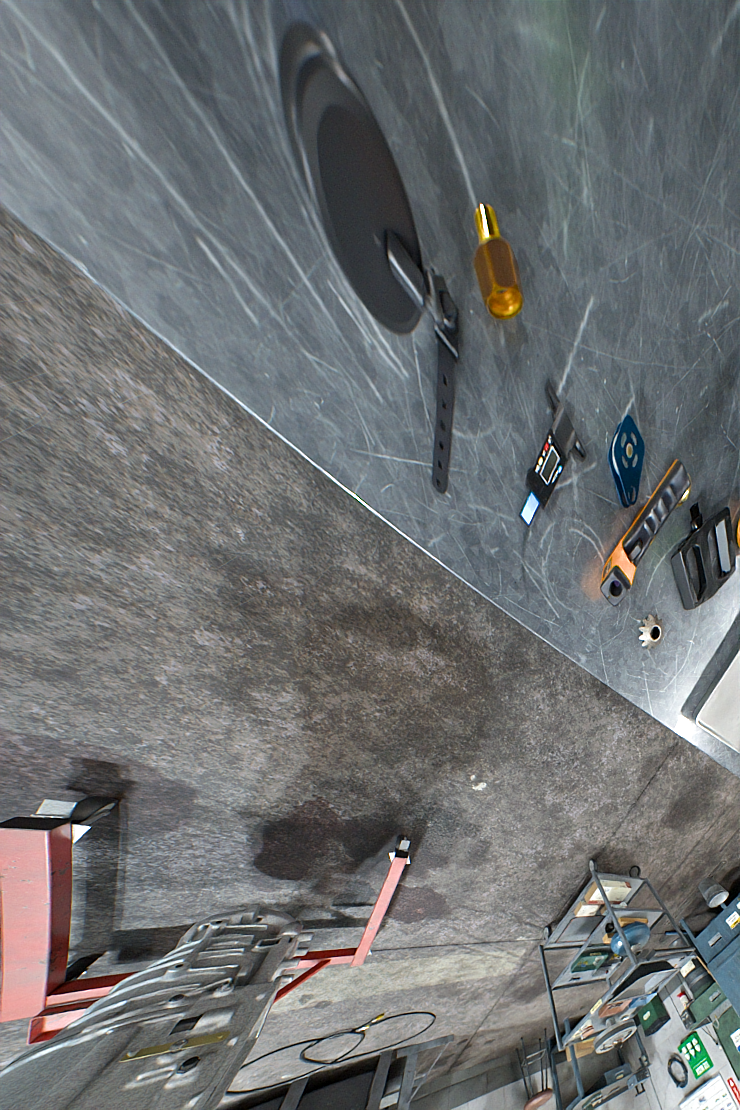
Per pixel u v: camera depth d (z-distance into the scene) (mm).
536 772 1572
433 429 347
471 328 330
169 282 286
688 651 619
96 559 812
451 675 1161
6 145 264
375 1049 2514
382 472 348
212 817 1154
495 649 1169
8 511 767
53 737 945
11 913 1009
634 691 622
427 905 1815
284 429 321
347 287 303
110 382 726
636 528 421
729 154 355
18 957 1080
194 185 277
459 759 1365
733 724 805
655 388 398
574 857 2120
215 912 1362
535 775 1581
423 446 349
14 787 983
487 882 1908
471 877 1826
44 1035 1243
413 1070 2619
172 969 956
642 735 1718
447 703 1212
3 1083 815
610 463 410
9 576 804
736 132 352
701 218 361
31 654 863
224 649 931
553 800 1732
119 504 784
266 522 839
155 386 736
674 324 382
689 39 326
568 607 483
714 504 489
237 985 1014
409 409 336
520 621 468
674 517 475
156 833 1132
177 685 945
